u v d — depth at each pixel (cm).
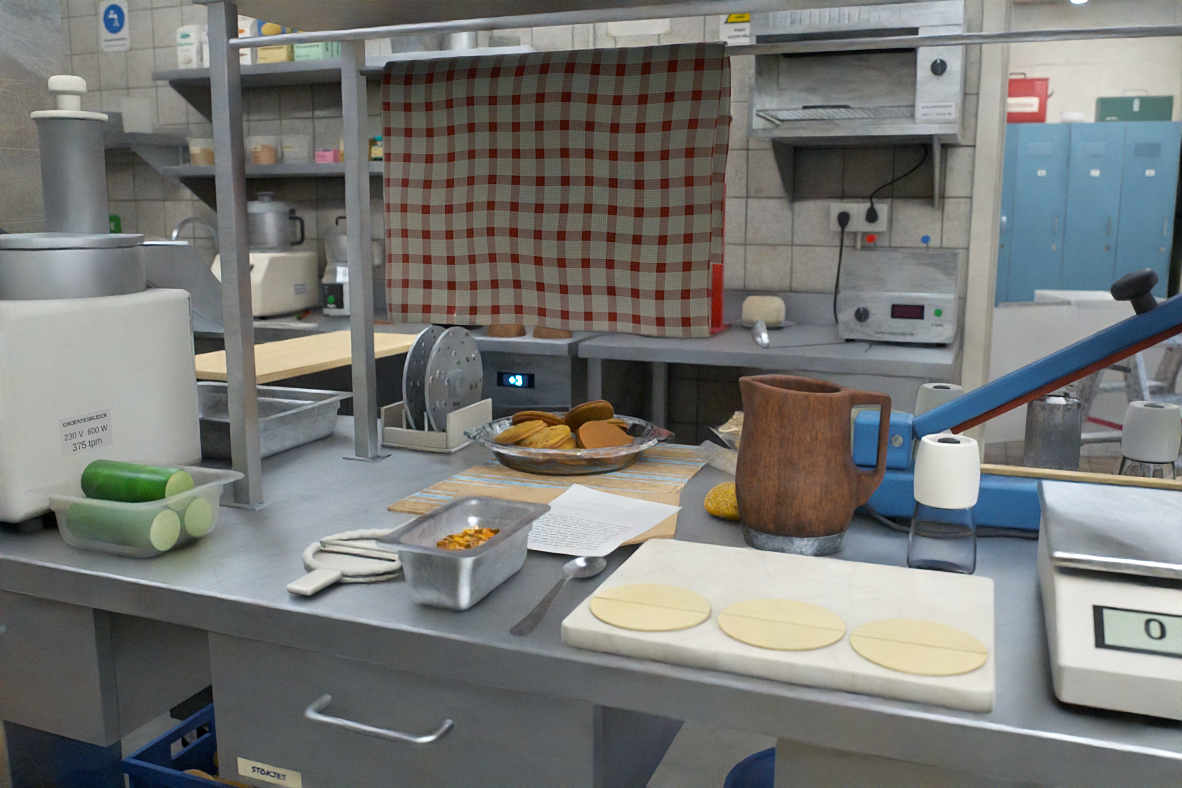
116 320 121.9
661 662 81.4
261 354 236.2
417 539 95.3
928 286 273.4
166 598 97.9
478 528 101.2
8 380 108.7
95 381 119.6
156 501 102.9
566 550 106.6
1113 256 609.9
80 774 166.8
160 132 404.7
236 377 120.9
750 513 107.3
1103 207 607.6
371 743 92.6
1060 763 69.8
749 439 107.2
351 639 90.5
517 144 130.0
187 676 116.6
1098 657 71.6
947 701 73.5
